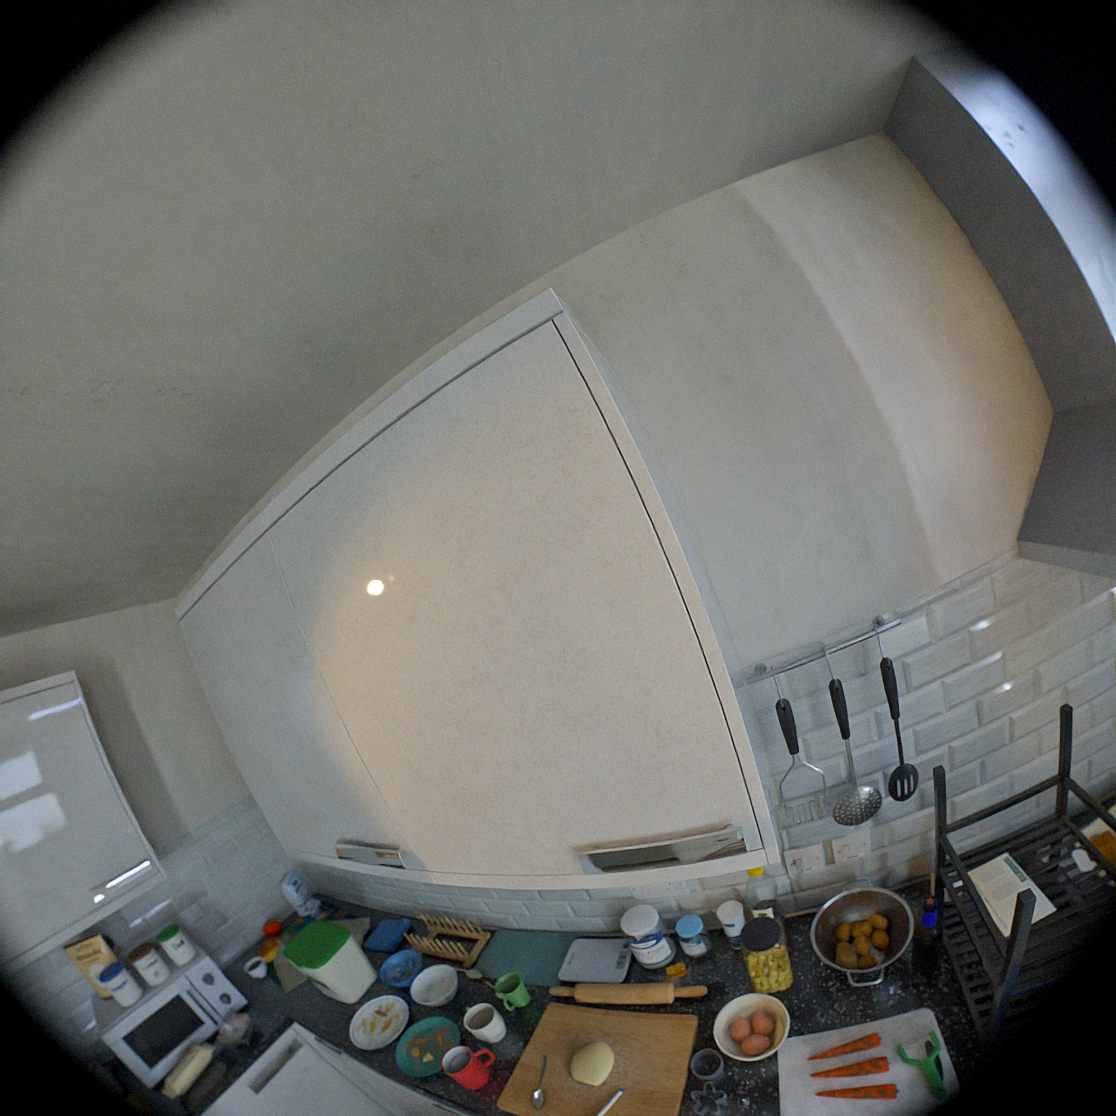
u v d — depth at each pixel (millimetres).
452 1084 510
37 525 562
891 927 492
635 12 223
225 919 1108
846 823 591
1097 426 289
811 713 662
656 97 355
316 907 1311
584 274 711
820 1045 361
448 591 541
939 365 488
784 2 195
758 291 598
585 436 447
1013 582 472
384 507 563
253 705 804
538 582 492
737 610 705
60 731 771
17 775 597
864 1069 271
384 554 574
